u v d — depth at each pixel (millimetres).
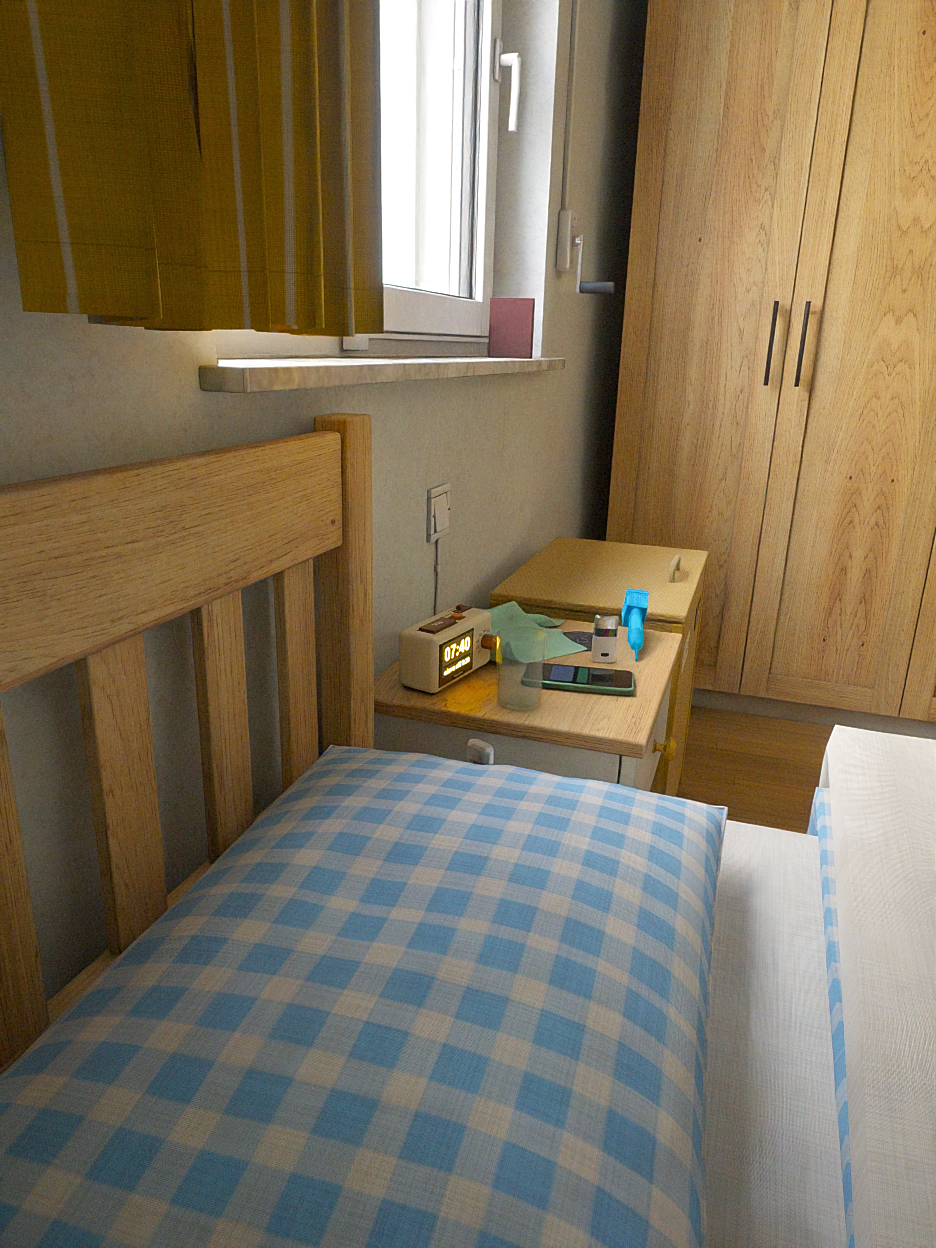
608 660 1264
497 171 1800
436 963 523
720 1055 618
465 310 1689
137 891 705
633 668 1248
